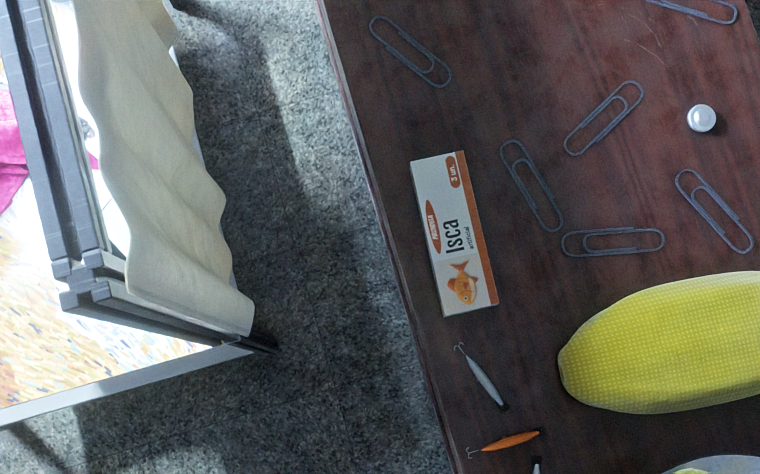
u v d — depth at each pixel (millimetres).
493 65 1394
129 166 904
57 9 1576
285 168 2304
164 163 1143
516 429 1323
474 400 1329
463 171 1332
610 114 1383
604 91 1388
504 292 1349
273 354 2243
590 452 1318
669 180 1370
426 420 2221
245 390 2232
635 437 1321
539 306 1346
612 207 1365
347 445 2214
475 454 1319
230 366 2240
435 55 1397
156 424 2223
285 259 2274
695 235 1359
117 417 2225
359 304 2258
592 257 1355
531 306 1346
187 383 2235
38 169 806
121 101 949
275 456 2211
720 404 1326
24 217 1529
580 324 1342
